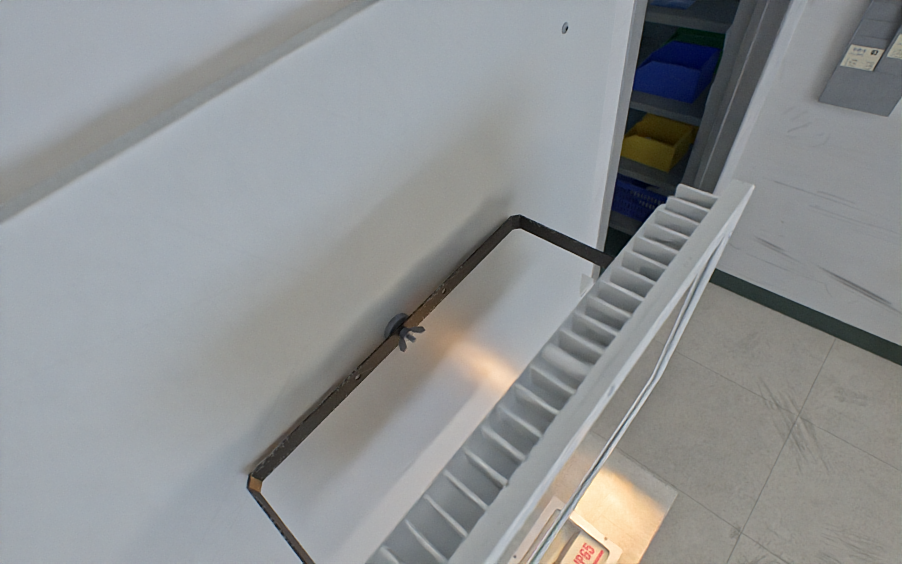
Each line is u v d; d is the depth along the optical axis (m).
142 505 0.305
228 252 0.265
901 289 1.815
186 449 0.312
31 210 0.188
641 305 0.249
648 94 2.076
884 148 1.544
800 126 1.669
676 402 2.099
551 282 0.715
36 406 0.225
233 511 0.382
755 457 1.908
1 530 0.241
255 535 0.424
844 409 1.965
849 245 1.836
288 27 0.276
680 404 2.090
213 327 0.282
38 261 0.198
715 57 1.931
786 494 1.810
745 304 2.344
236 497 0.377
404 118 0.320
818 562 1.666
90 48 0.213
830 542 1.695
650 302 0.249
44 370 0.220
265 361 0.329
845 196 1.725
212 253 0.258
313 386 0.384
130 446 0.277
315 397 0.394
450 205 0.411
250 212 0.264
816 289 2.064
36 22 0.196
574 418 0.217
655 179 2.271
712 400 2.078
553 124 0.484
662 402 2.109
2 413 0.215
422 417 0.585
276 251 0.291
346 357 0.400
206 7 0.240
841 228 1.813
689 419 2.044
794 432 1.942
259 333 0.312
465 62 0.340
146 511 0.311
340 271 0.344
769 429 1.965
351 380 0.405
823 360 2.107
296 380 0.364
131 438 0.275
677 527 1.802
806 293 2.111
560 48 0.426
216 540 0.383
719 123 1.575
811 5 1.424
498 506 0.199
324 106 0.268
